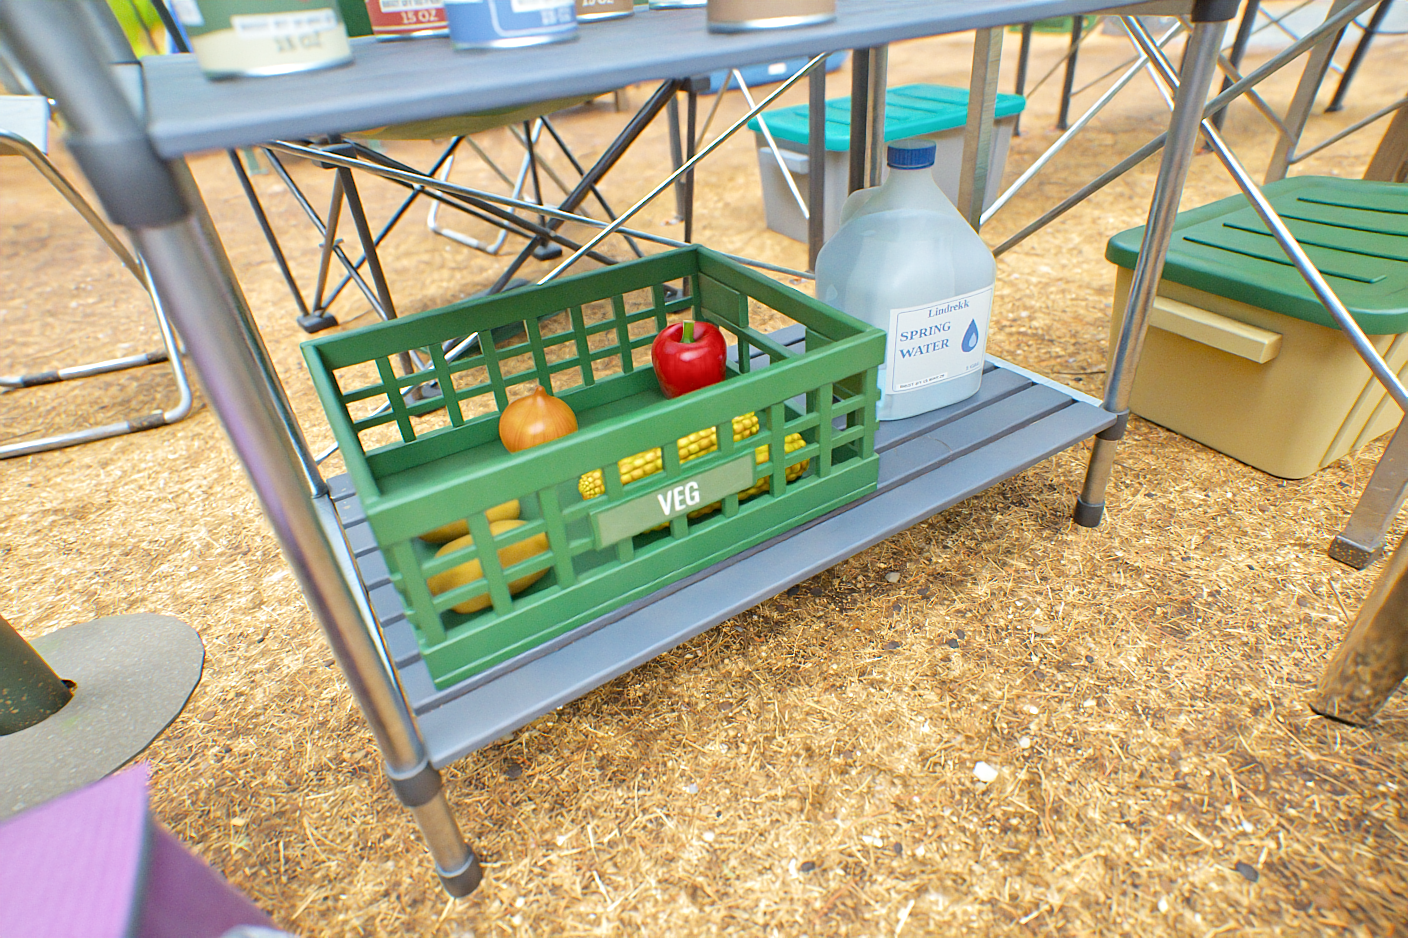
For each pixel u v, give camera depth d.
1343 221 0.974
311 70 0.411
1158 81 2.049
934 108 1.671
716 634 0.766
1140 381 1.023
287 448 0.370
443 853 0.540
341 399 0.701
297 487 0.376
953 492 0.691
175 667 0.764
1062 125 2.488
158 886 0.335
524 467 0.493
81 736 0.701
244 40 0.393
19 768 0.681
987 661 0.717
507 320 0.746
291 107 0.307
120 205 0.290
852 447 0.692
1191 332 0.898
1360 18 3.855
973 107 0.979
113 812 0.334
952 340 0.766
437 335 0.718
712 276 0.807
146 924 0.319
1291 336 0.837
